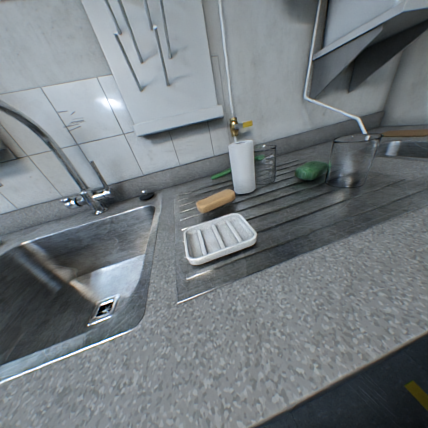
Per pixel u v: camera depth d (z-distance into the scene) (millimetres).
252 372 113
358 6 385
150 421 103
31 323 385
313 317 134
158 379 120
